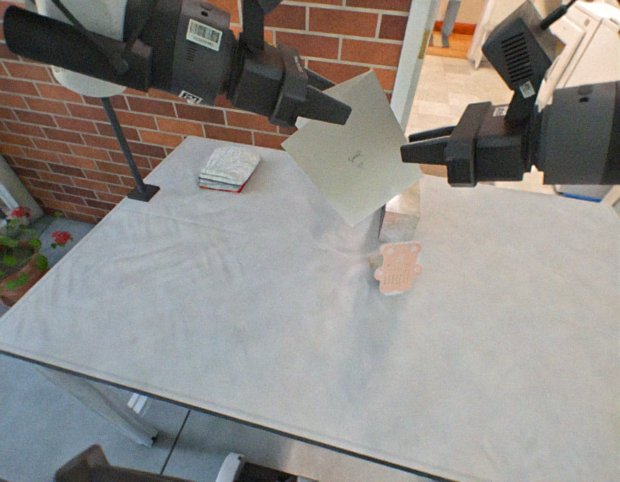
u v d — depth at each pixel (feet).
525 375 1.863
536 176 7.906
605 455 1.602
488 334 2.034
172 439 3.787
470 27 16.423
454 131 1.069
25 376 4.204
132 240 2.460
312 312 2.092
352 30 3.025
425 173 7.769
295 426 1.634
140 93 3.993
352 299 2.173
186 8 0.921
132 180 5.112
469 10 16.008
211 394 1.723
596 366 1.918
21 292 4.713
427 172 7.798
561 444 1.628
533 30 0.824
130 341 1.907
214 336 1.951
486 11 12.613
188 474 3.564
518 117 0.995
